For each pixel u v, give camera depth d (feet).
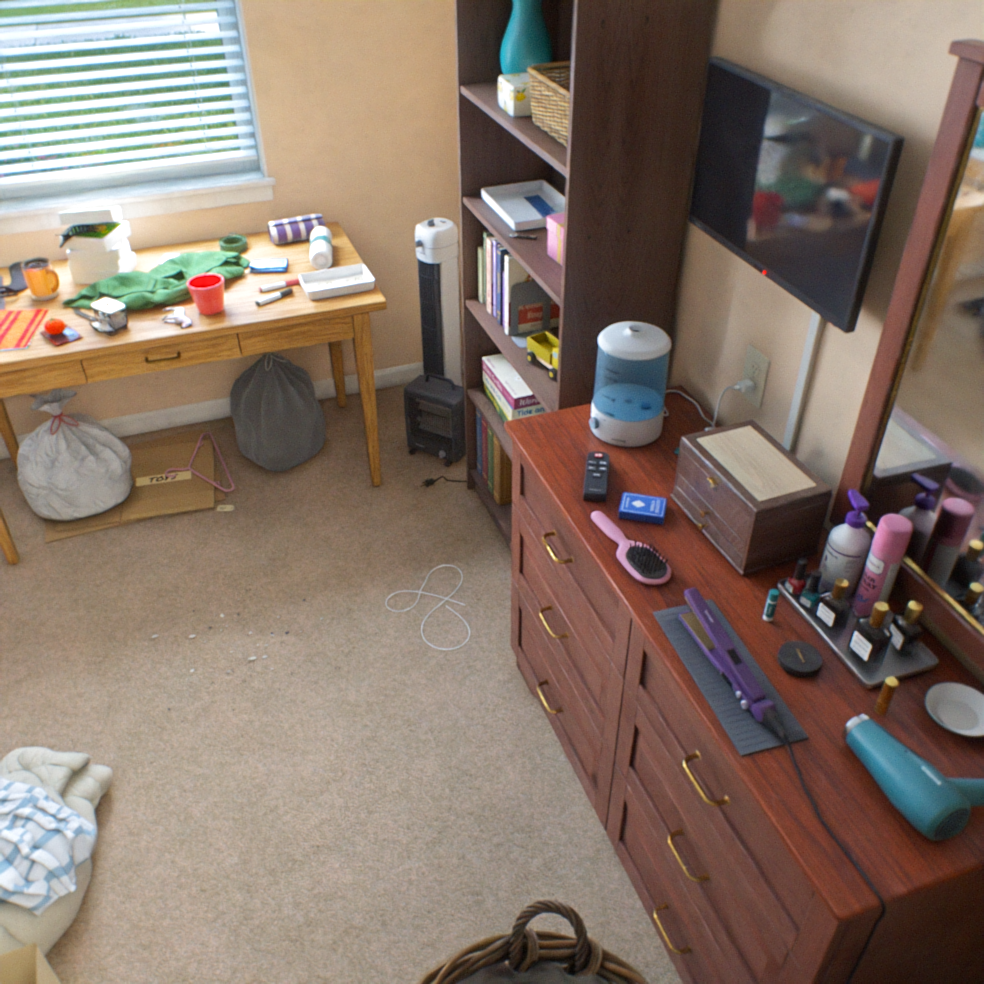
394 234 11.909
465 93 8.350
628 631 5.937
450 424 11.710
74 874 7.011
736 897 5.296
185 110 10.322
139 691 8.825
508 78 7.706
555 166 6.820
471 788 7.958
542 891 7.224
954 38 4.542
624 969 5.384
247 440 11.388
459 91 8.471
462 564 10.200
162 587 9.949
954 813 4.266
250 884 7.287
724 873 5.391
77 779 7.673
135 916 7.090
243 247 10.691
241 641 9.322
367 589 9.900
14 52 9.487
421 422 11.471
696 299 7.342
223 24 10.150
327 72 10.523
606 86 6.293
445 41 10.757
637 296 7.377
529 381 8.409
